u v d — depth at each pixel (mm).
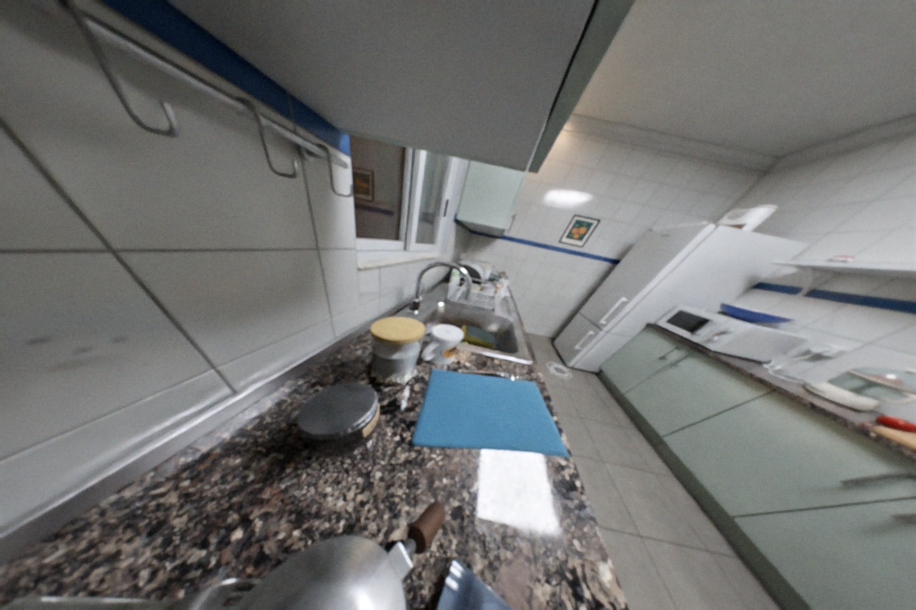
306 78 185
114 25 125
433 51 130
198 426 243
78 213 137
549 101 151
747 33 768
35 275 130
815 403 733
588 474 1000
